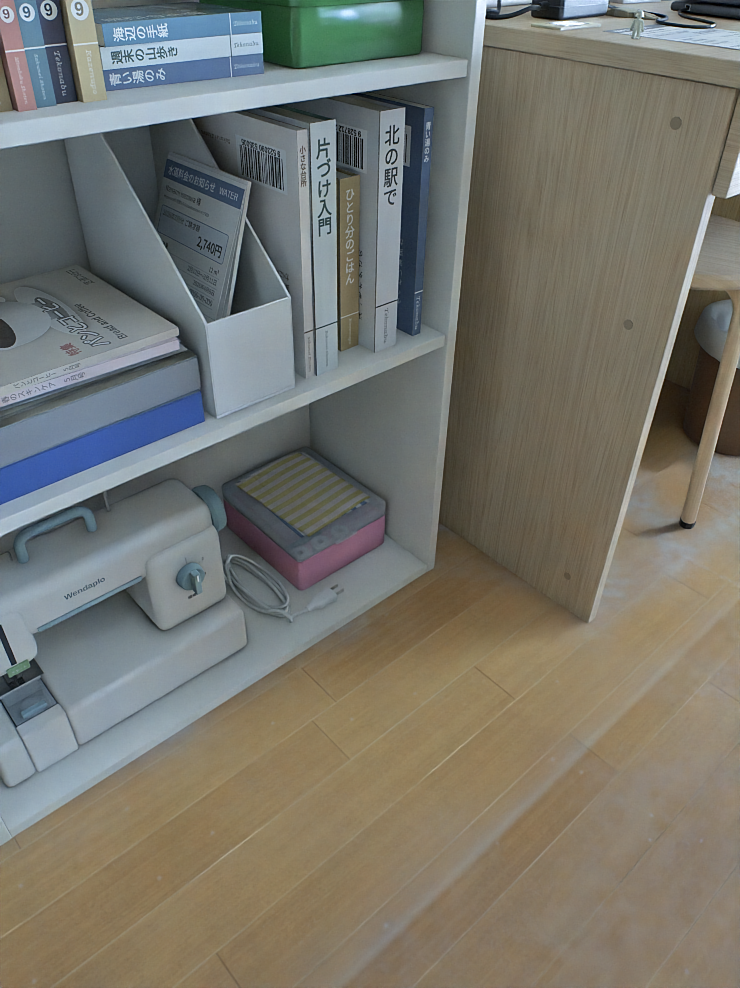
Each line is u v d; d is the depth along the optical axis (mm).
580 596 1082
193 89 597
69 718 859
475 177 923
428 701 983
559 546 1074
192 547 903
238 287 821
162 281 734
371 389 1090
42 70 528
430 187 852
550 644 1062
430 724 955
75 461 684
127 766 900
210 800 868
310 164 705
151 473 1083
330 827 845
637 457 918
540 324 940
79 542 847
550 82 798
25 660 817
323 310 802
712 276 997
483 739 939
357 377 858
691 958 742
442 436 1023
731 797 880
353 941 751
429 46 775
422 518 1124
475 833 842
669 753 927
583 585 1069
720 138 693
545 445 1016
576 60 764
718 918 772
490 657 1042
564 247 869
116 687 887
